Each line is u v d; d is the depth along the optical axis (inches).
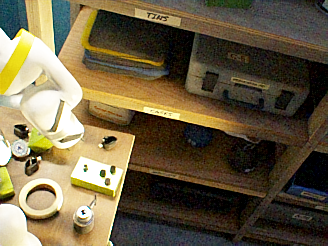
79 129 34.79
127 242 74.95
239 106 53.36
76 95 31.87
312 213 72.73
